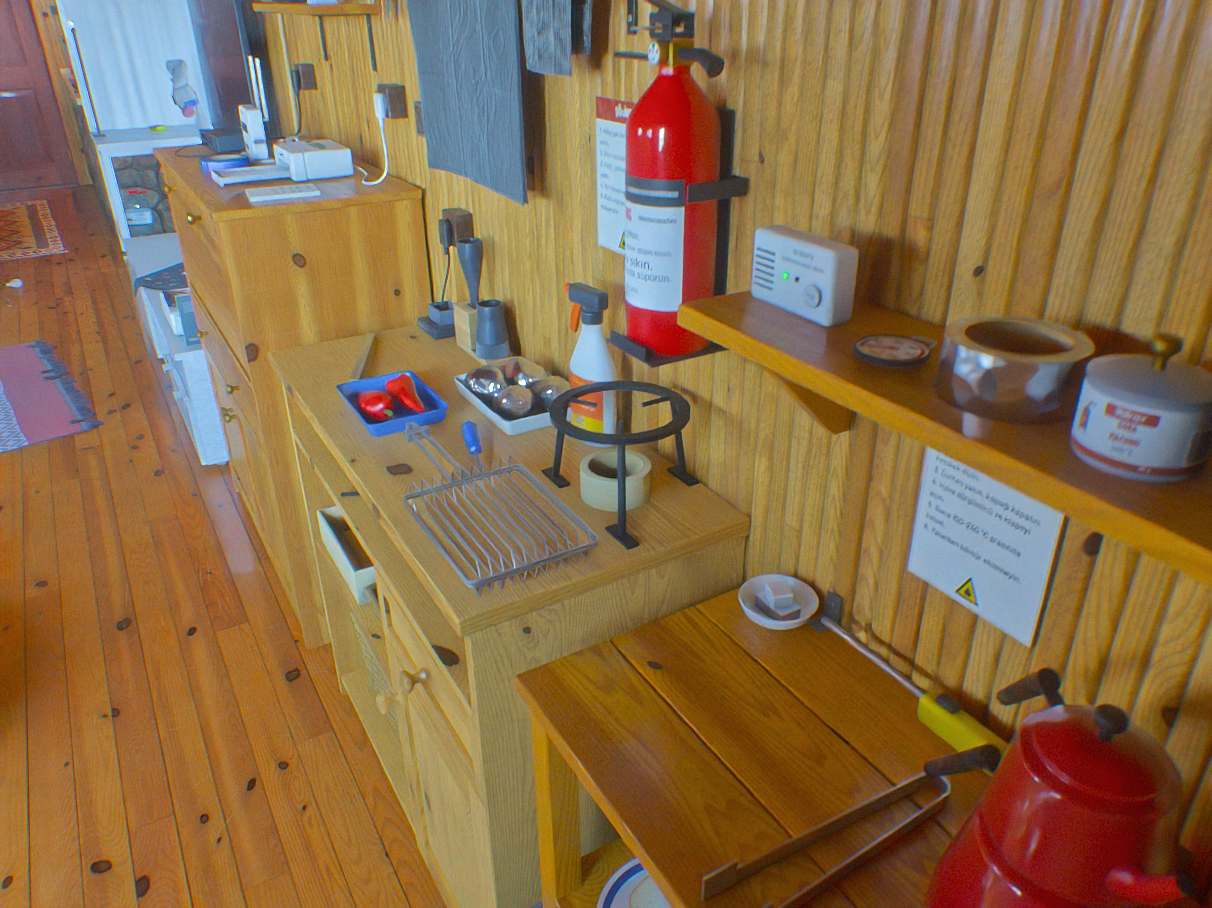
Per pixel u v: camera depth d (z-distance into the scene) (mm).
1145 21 629
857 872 777
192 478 3081
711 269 1066
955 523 884
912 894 758
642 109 986
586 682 993
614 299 1366
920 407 677
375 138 2190
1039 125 714
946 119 788
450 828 1422
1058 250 729
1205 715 711
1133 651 752
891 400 689
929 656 963
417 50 1601
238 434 2462
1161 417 552
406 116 1953
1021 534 819
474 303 1706
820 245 824
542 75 1391
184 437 3366
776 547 1158
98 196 7395
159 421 3494
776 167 994
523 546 1129
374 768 1924
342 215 1899
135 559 2643
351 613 1987
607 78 1236
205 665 2223
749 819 828
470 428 1373
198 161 2296
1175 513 538
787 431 1081
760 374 1106
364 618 1677
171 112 5612
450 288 1990
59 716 2070
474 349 1716
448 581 1063
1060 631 810
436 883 1612
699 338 1090
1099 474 582
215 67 3248
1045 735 626
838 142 903
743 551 1216
